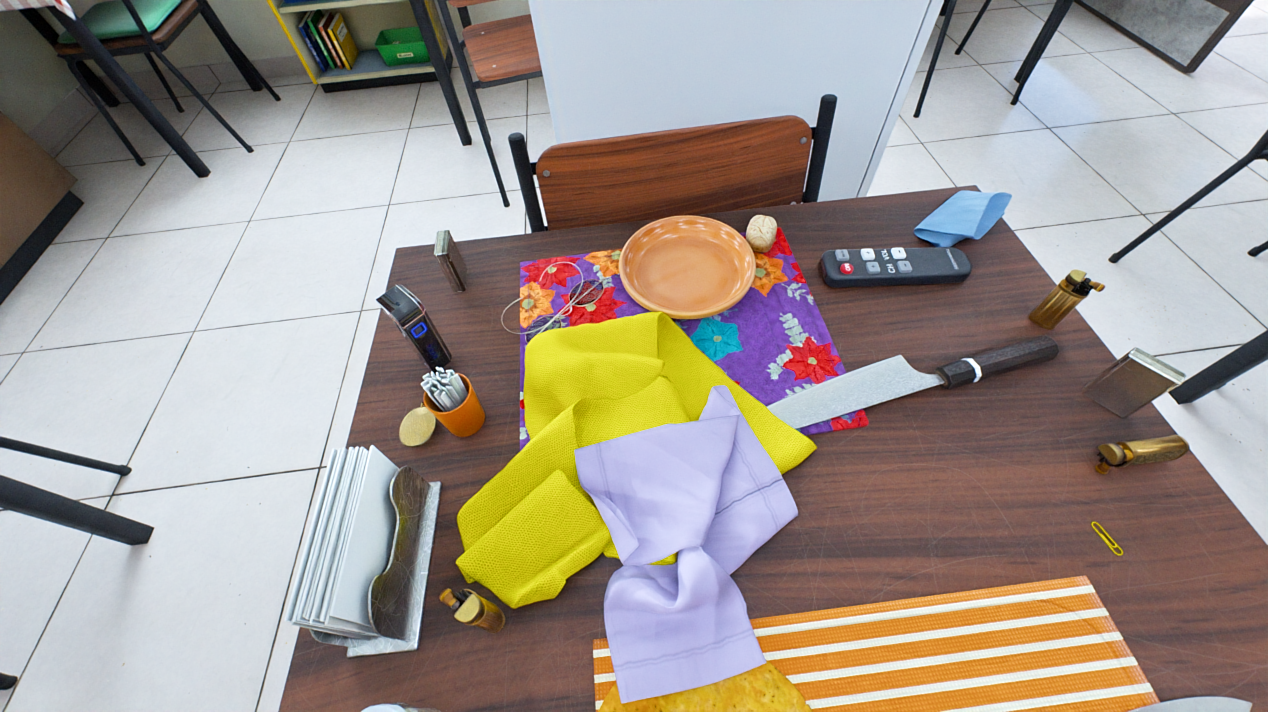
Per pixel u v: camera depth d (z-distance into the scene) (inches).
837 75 33.16
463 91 94.21
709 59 32.32
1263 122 77.21
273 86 98.83
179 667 41.20
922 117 82.25
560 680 15.08
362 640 15.78
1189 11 83.95
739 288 22.86
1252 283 59.16
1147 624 15.22
